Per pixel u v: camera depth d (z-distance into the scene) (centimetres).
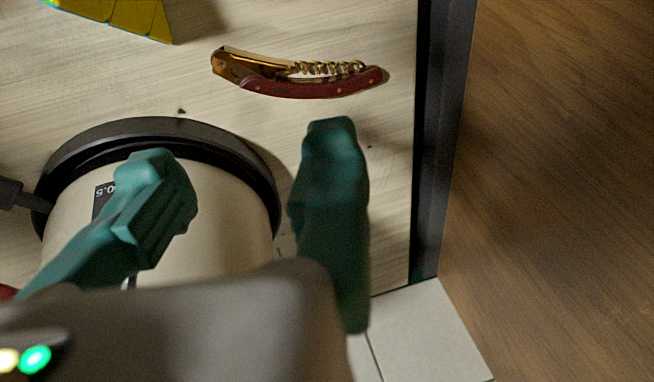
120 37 20.7
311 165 10.1
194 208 12.8
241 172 27.0
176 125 24.2
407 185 36.7
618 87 16.7
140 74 22.4
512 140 25.7
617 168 18.1
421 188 41.5
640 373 20.4
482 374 43.0
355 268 6.6
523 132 24.3
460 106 31.2
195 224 20.8
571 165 21.0
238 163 27.3
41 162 24.7
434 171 36.4
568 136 20.6
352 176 9.5
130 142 23.6
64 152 22.9
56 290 7.3
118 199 11.0
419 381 43.5
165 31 20.4
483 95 27.6
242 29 22.2
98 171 22.4
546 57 20.4
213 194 23.0
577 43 18.1
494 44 24.5
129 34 20.7
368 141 31.3
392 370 44.7
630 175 17.5
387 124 30.5
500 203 29.8
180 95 24.1
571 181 21.4
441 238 45.7
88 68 21.4
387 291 52.4
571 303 24.7
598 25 16.8
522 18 21.3
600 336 22.8
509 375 37.9
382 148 32.3
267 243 25.5
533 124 23.1
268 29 22.6
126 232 9.4
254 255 22.8
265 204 28.8
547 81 20.9
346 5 22.8
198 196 22.2
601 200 19.6
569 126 20.3
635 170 17.1
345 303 6.2
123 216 9.8
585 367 25.2
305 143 10.4
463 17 25.5
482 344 42.8
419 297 50.7
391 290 52.5
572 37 18.3
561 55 19.3
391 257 45.7
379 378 44.3
